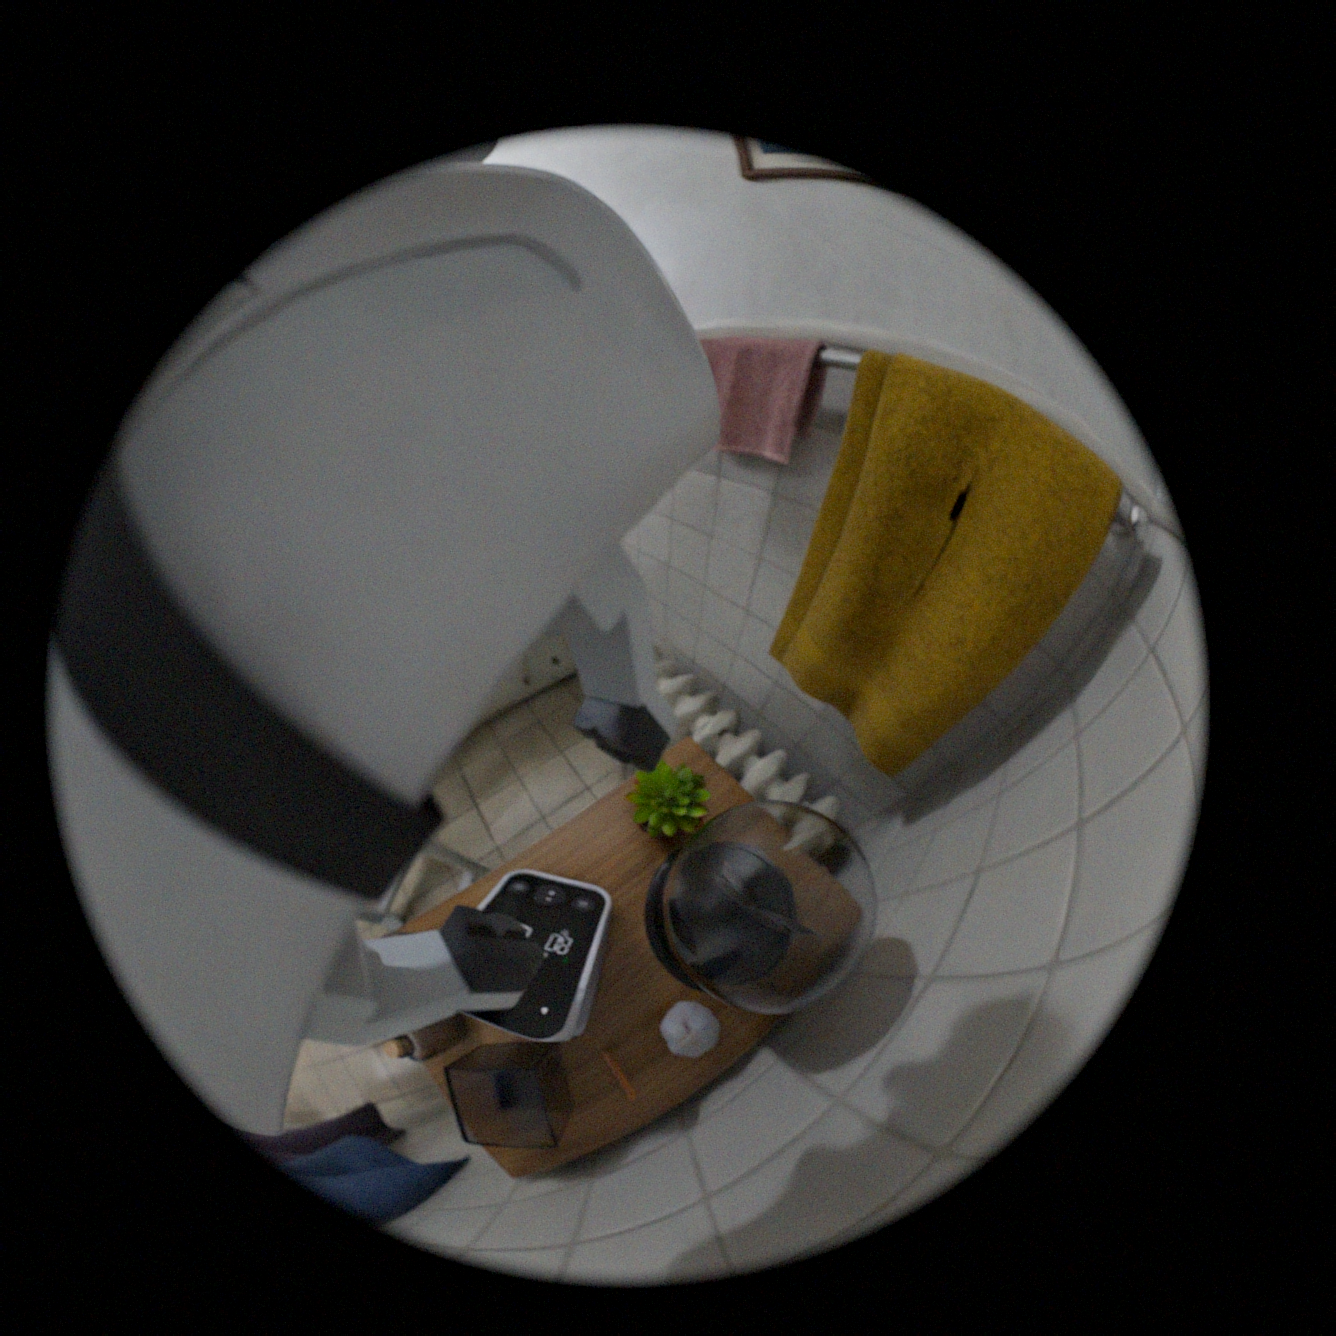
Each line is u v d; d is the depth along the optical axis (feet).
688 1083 0.579
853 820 1.847
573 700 4.896
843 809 1.890
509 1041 0.664
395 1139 0.652
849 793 1.785
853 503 0.800
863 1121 0.190
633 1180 0.282
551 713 4.753
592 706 0.240
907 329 0.385
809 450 1.000
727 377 0.835
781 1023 0.727
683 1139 0.404
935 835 0.906
